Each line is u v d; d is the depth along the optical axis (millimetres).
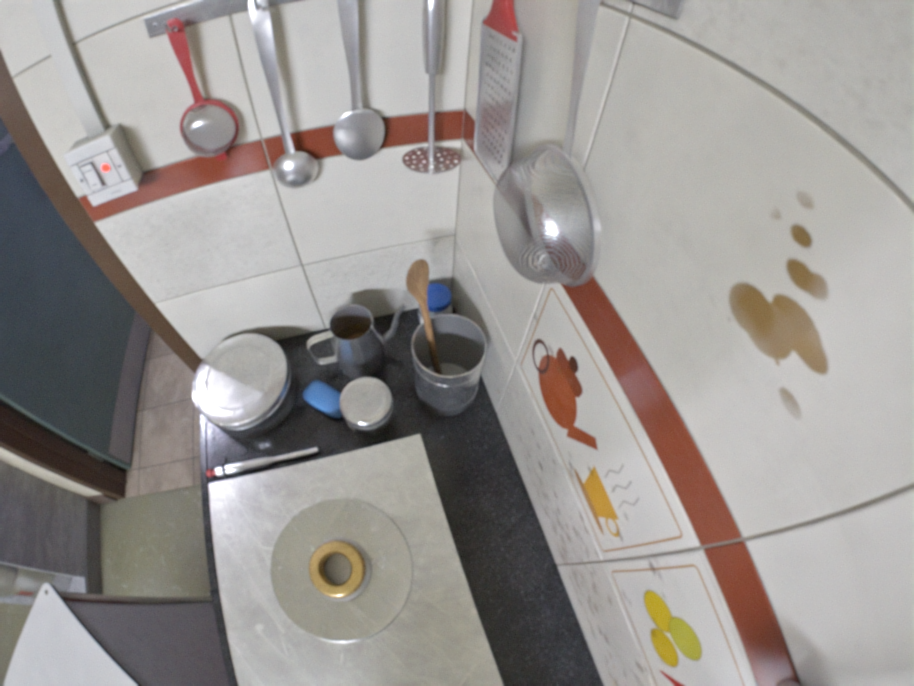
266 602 438
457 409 695
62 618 369
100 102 297
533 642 497
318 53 373
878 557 103
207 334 690
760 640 175
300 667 392
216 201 482
